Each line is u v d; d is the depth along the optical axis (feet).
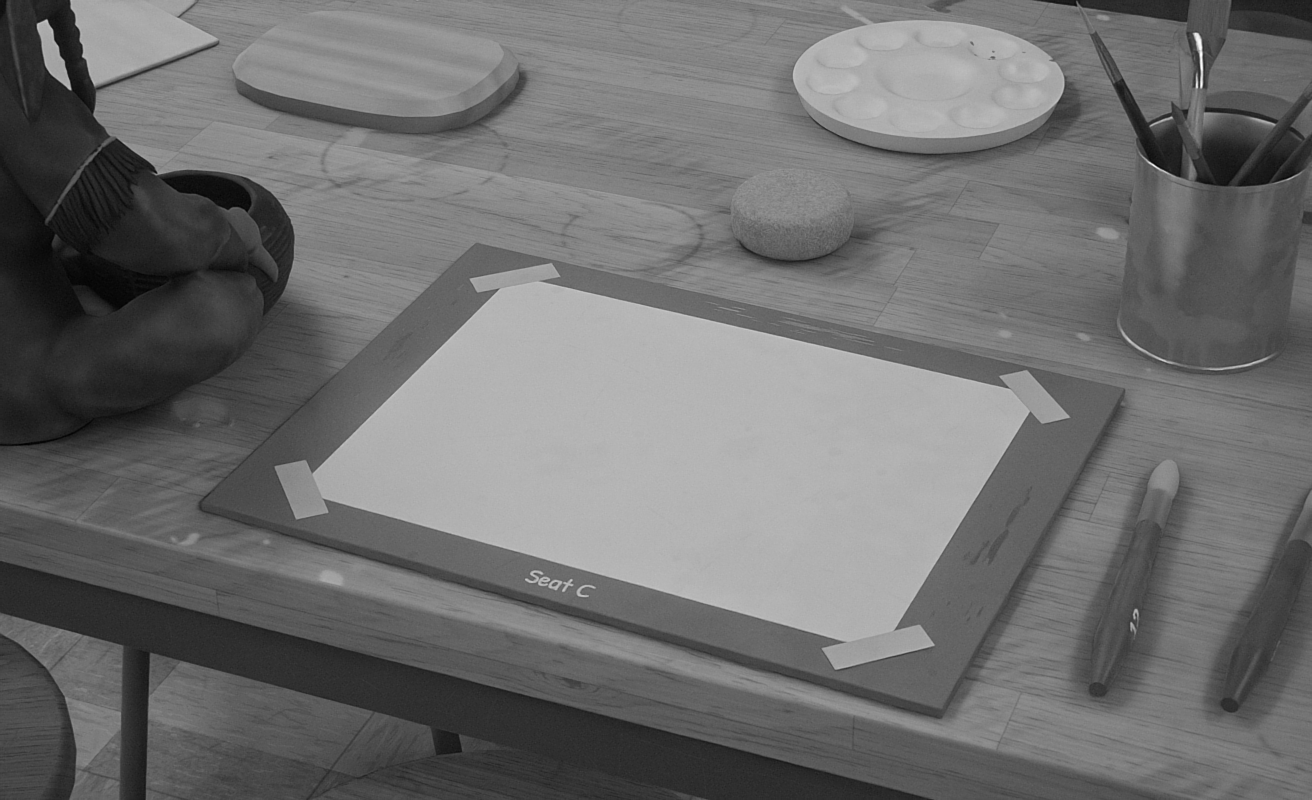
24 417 4.128
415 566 3.860
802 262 4.647
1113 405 4.190
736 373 4.290
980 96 5.112
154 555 3.958
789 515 3.938
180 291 4.058
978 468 4.038
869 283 4.579
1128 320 4.370
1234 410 4.207
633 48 5.439
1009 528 3.902
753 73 5.325
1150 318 4.307
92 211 3.928
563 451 4.098
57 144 3.907
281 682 4.080
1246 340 4.276
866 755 3.595
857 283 4.580
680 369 4.303
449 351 4.365
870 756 3.593
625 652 3.691
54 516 4.008
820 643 3.670
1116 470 4.064
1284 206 4.160
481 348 4.371
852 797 3.725
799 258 4.635
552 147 5.053
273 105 5.217
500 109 5.201
